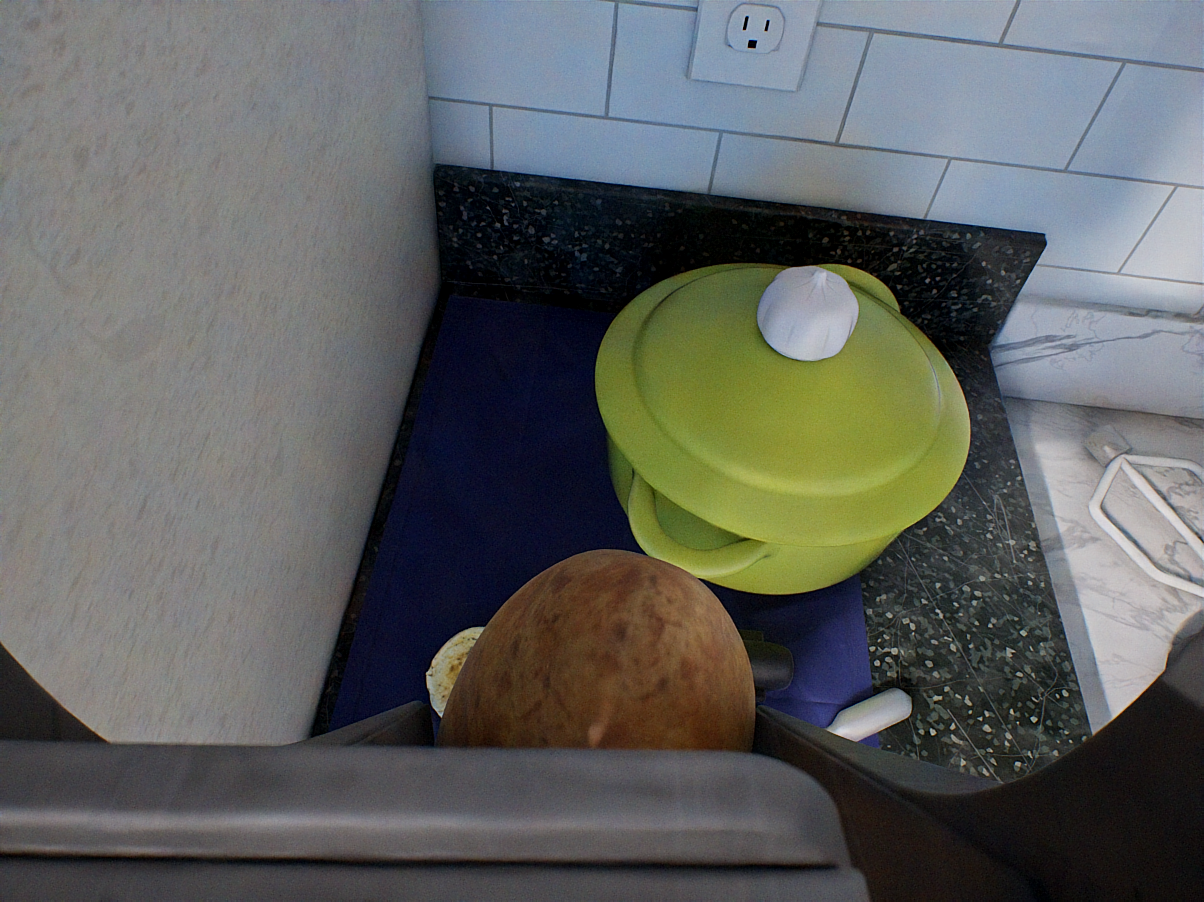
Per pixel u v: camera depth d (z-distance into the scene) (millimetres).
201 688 325
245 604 359
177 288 274
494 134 600
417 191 582
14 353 201
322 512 451
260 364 347
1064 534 657
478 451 592
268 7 317
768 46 531
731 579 510
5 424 200
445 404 615
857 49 535
